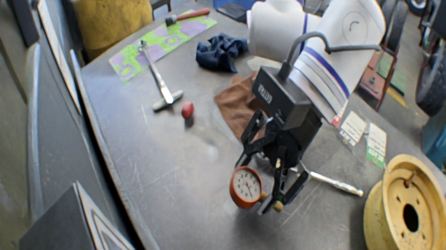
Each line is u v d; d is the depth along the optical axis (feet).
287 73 0.831
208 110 1.910
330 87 0.892
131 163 1.610
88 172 0.881
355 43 0.827
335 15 0.877
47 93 0.643
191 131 1.778
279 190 1.086
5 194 0.175
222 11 8.598
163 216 1.359
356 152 1.571
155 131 1.794
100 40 3.755
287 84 0.836
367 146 1.590
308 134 1.005
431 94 3.481
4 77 0.274
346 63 0.855
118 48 2.723
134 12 3.923
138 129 1.816
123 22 3.803
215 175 1.533
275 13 1.318
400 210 1.065
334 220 1.273
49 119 0.559
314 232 1.244
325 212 1.314
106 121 1.896
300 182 1.013
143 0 4.097
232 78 2.159
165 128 1.809
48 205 0.314
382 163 1.474
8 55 0.317
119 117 1.917
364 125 1.723
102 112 1.974
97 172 1.178
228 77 2.170
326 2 2.857
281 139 1.118
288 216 1.325
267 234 1.268
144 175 1.545
